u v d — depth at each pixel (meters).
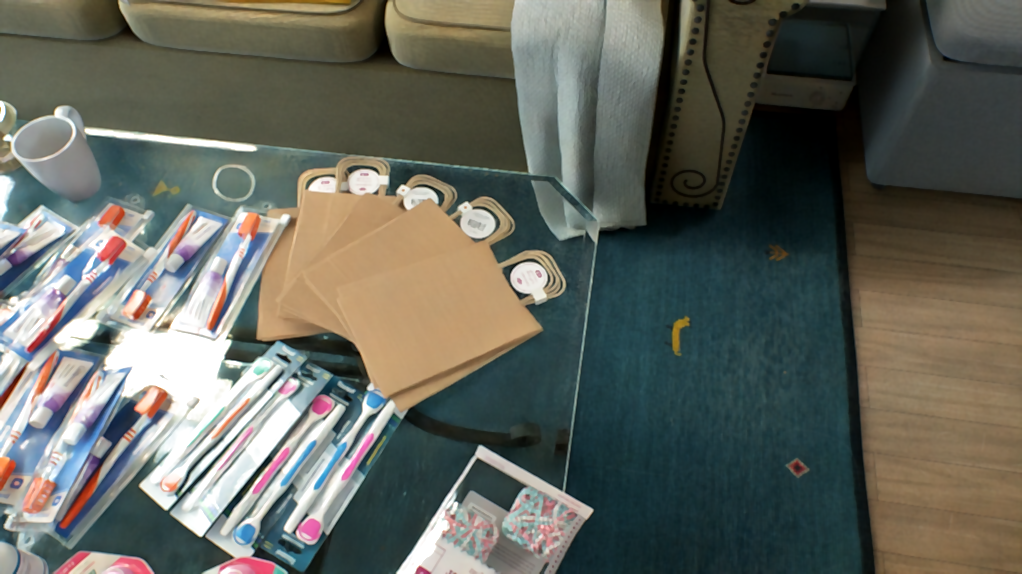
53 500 0.811
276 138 1.634
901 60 1.435
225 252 1.017
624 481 1.266
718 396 1.342
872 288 1.458
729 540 1.209
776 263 1.484
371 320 0.926
